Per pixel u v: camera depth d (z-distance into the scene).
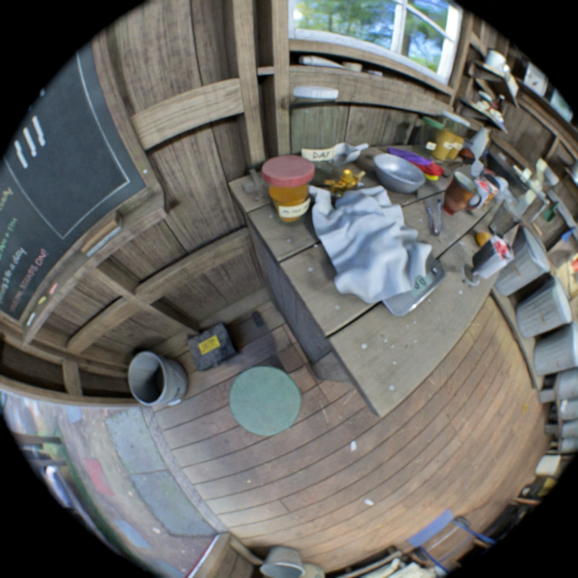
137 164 0.258
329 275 0.329
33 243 0.138
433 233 0.369
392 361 0.264
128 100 0.168
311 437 0.880
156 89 0.192
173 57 0.142
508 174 0.569
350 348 0.274
